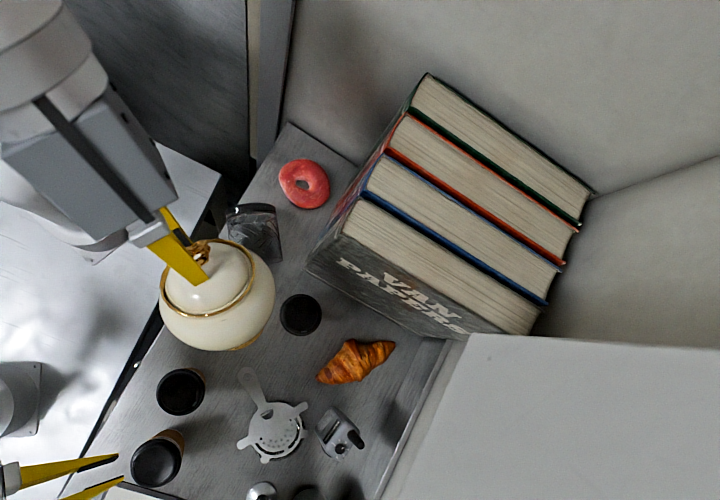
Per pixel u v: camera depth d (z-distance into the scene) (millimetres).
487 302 428
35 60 174
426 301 462
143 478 513
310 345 685
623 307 384
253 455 649
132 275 720
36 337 676
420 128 423
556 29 341
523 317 438
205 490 628
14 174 443
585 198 470
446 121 431
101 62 880
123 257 718
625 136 404
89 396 690
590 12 316
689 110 349
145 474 514
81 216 232
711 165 376
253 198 678
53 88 184
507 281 434
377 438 694
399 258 406
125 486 598
